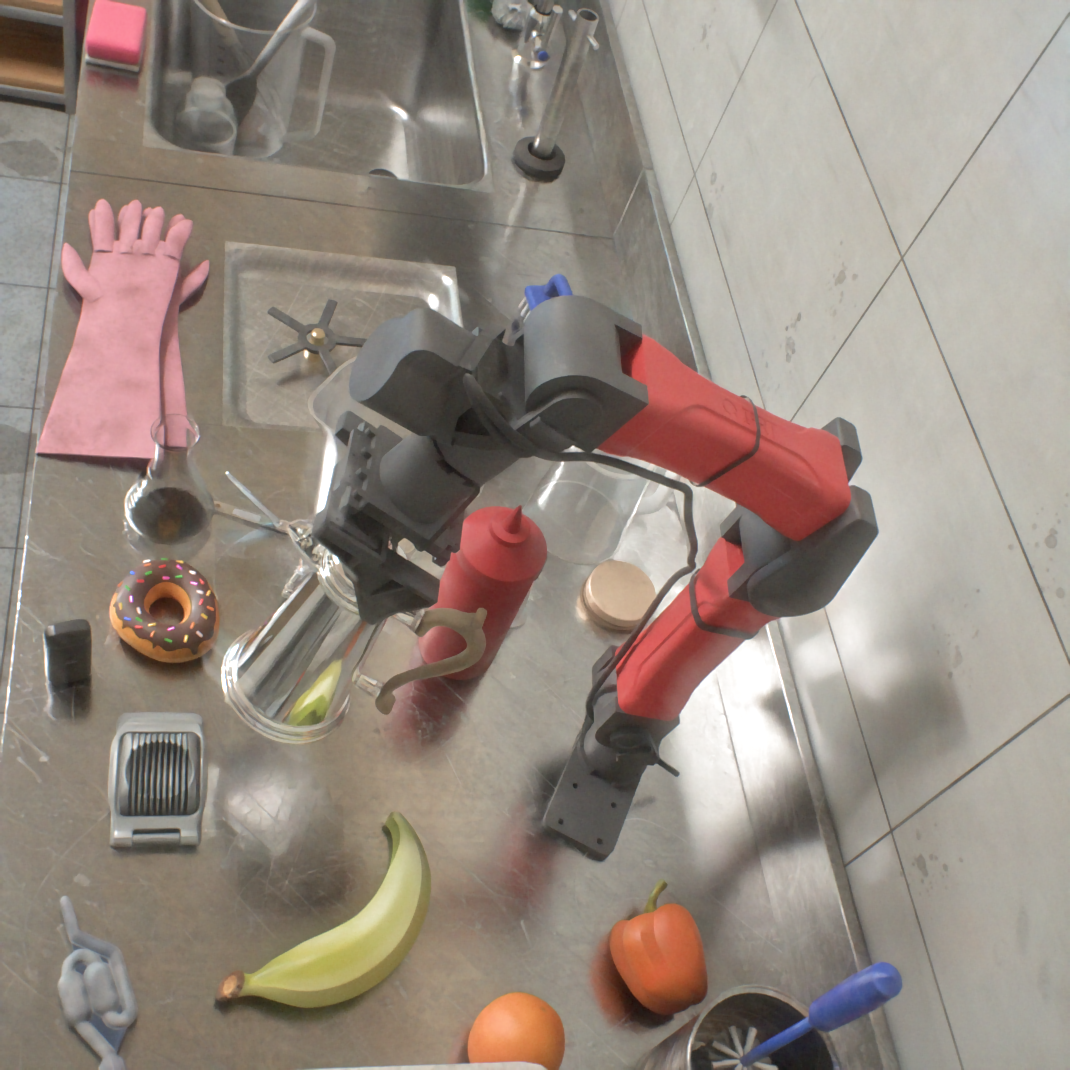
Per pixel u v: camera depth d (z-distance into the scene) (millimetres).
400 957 1020
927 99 1018
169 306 1380
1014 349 899
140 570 1147
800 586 887
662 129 1561
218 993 981
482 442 780
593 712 1125
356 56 2085
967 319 953
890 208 1062
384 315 1517
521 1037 963
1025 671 871
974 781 917
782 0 1270
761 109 1303
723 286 1369
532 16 1786
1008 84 921
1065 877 823
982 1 955
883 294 1065
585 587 1315
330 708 999
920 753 982
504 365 773
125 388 1284
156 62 1634
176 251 1391
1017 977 862
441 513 841
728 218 1365
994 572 907
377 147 2100
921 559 994
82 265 1364
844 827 1081
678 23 1529
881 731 1035
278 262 1497
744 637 980
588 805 1167
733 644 994
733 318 1341
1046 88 880
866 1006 797
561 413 742
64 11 2494
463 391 742
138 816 1045
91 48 1571
